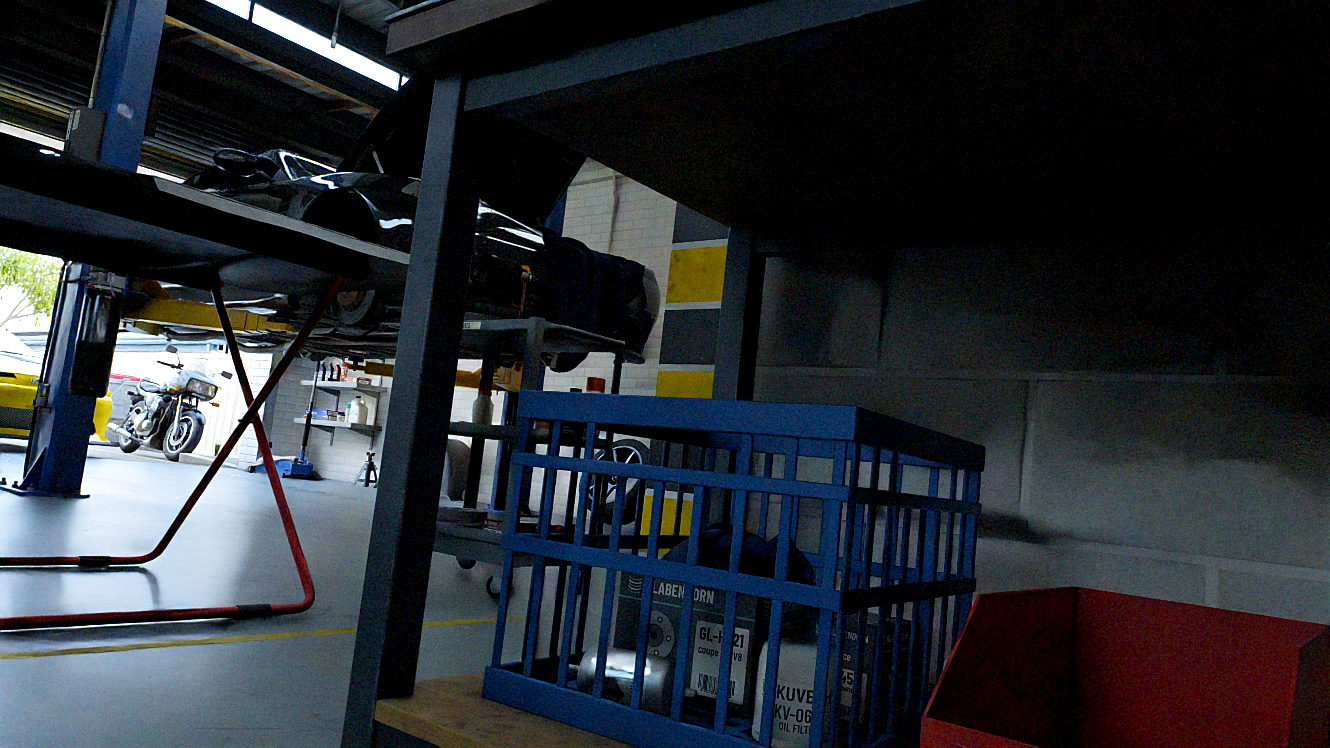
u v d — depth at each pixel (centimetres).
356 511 574.6
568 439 297.7
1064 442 110.1
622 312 466.7
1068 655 90.1
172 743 123.7
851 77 84.6
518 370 705.9
